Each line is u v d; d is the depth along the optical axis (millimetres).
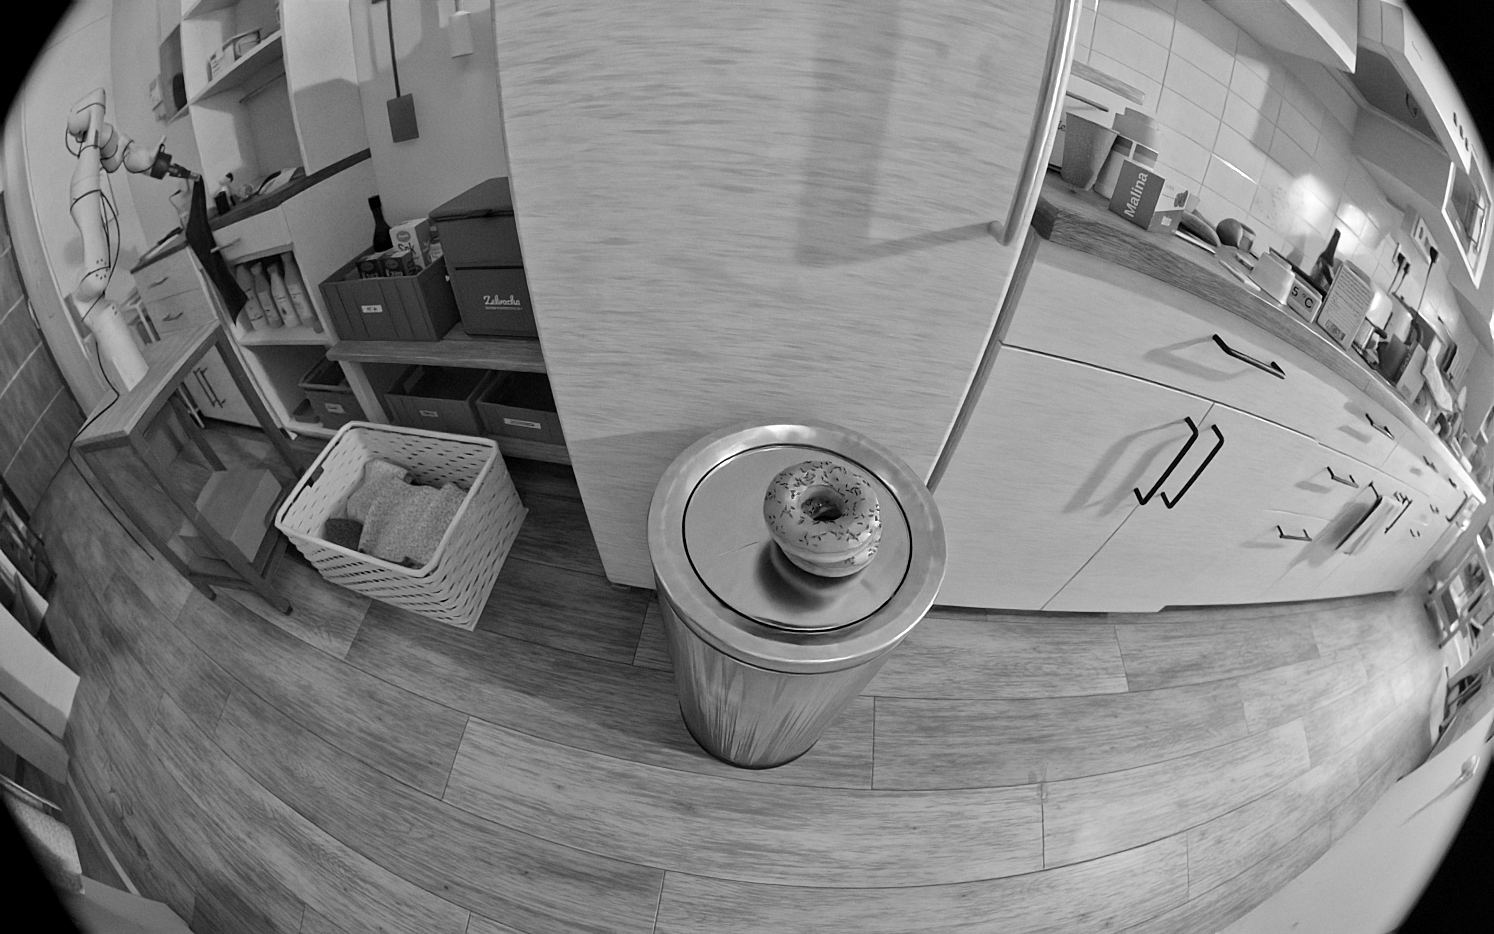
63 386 994
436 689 853
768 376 584
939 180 387
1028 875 618
